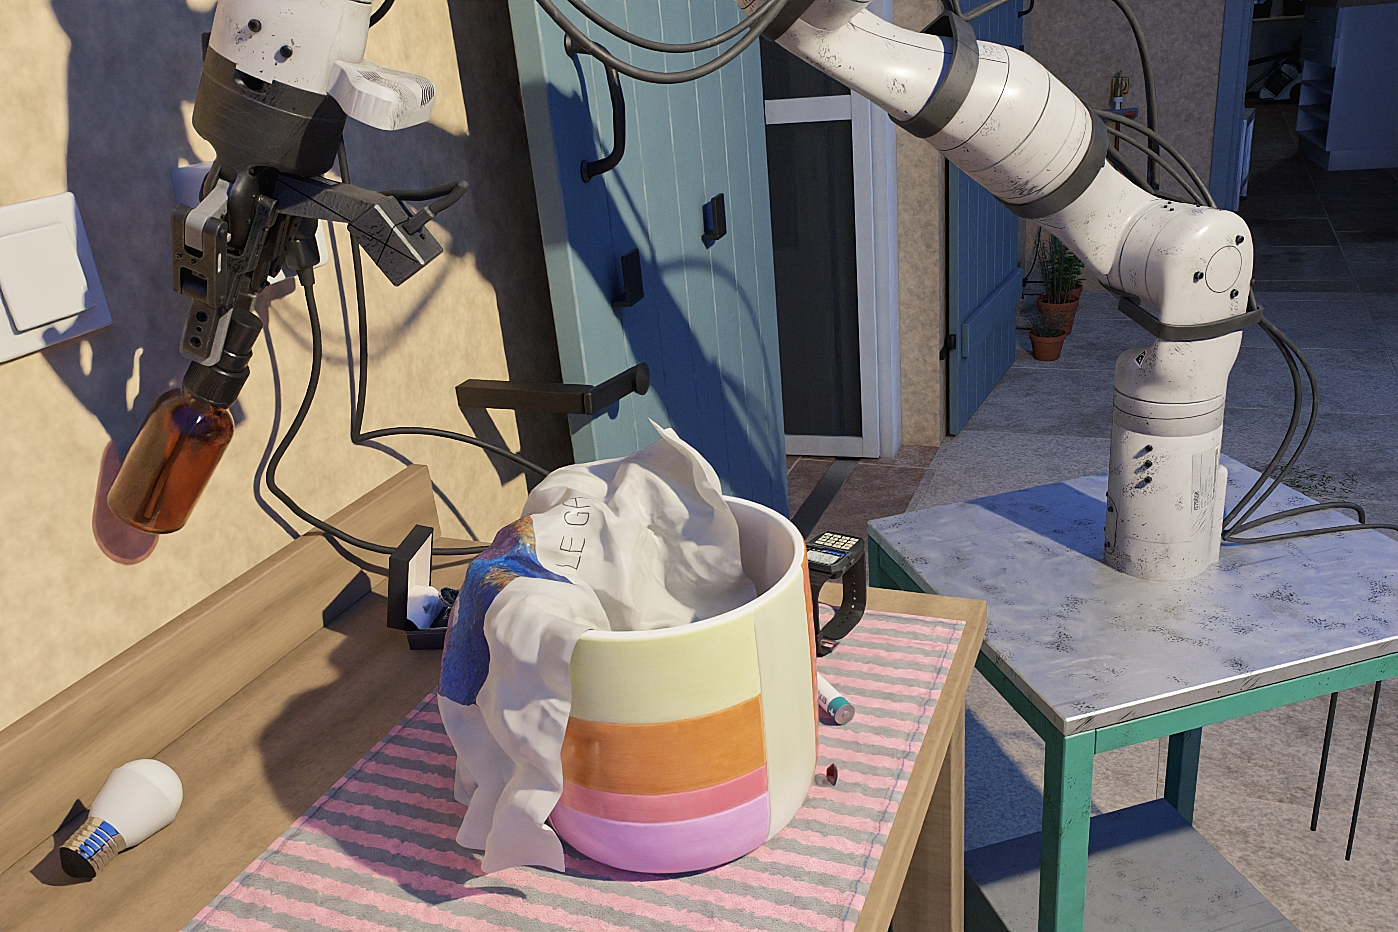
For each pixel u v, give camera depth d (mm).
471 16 1024
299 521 869
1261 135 7953
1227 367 950
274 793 683
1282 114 8806
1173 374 936
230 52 566
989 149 813
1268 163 6932
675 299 1281
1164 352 928
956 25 798
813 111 2874
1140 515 1002
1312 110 6810
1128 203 941
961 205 3048
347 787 679
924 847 860
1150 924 1193
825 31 750
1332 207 5658
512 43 1088
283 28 558
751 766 557
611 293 1102
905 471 3130
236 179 586
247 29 559
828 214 2979
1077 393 3568
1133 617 965
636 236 1159
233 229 604
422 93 611
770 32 744
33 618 669
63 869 617
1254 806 1792
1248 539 1060
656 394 1234
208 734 748
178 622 749
